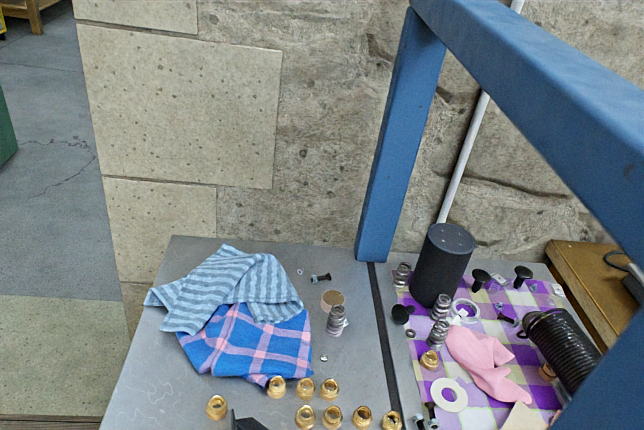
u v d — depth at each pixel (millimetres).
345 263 954
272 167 982
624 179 235
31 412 1471
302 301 850
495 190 1053
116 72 846
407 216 1082
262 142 946
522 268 945
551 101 305
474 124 927
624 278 1054
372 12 812
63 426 1451
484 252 1163
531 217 1105
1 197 2304
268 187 1010
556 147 295
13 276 1908
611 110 264
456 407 711
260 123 921
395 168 834
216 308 775
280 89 885
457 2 501
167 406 649
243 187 1010
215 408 634
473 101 922
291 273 906
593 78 316
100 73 845
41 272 1948
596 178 256
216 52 835
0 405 1474
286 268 915
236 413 656
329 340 786
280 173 995
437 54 717
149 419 631
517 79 353
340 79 880
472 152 991
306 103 905
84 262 2031
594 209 255
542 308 929
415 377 751
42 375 1577
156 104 886
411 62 722
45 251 2050
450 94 910
